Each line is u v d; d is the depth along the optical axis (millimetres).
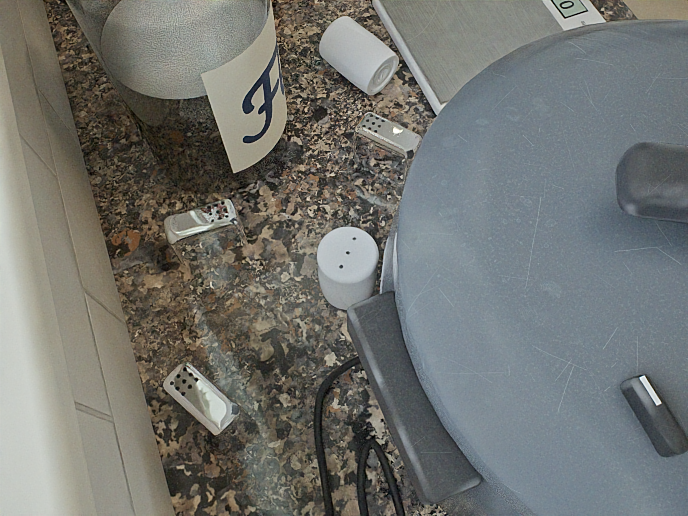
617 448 209
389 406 267
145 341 489
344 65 570
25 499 215
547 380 219
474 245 244
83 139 576
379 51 557
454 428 244
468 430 234
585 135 262
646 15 1862
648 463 206
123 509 337
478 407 231
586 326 225
